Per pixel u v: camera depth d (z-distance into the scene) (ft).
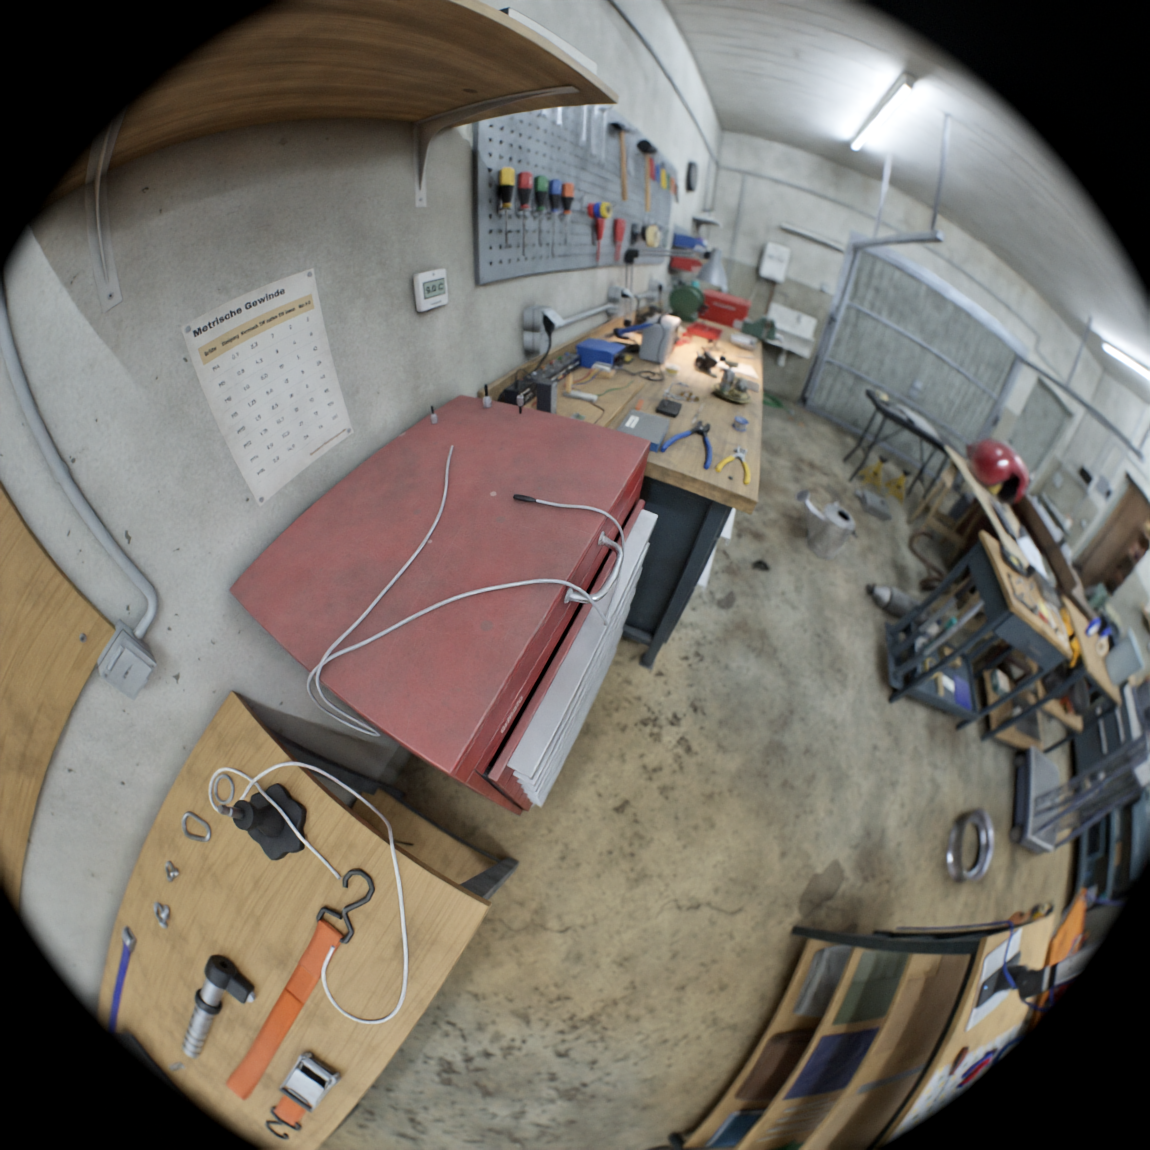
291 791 1.200
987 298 4.052
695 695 4.510
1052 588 2.305
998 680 3.738
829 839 3.168
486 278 2.066
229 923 0.675
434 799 3.547
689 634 5.088
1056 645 1.830
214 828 0.963
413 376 2.020
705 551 3.005
